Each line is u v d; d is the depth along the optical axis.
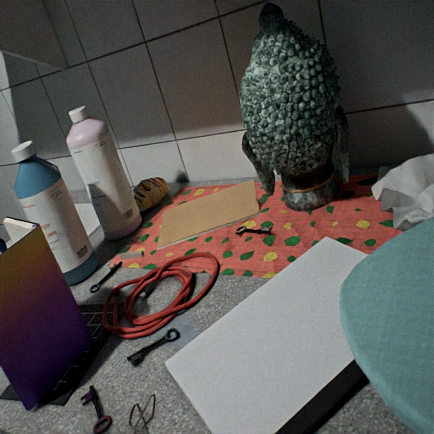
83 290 0.826
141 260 0.840
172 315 0.657
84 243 0.850
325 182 0.757
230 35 0.863
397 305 0.420
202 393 0.515
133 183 1.209
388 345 0.387
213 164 1.032
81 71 1.116
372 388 0.454
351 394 0.457
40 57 1.066
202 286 0.702
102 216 0.930
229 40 0.869
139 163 1.160
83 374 0.627
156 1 0.914
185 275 0.725
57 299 0.631
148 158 1.135
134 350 0.634
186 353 0.579
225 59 0.892
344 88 0.797
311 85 0.649
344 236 0.678
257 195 0.890
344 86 0.795
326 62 0.678
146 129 1.092
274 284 0.630
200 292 0.678
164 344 0.621
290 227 0.751
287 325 0.555
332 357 0.491
